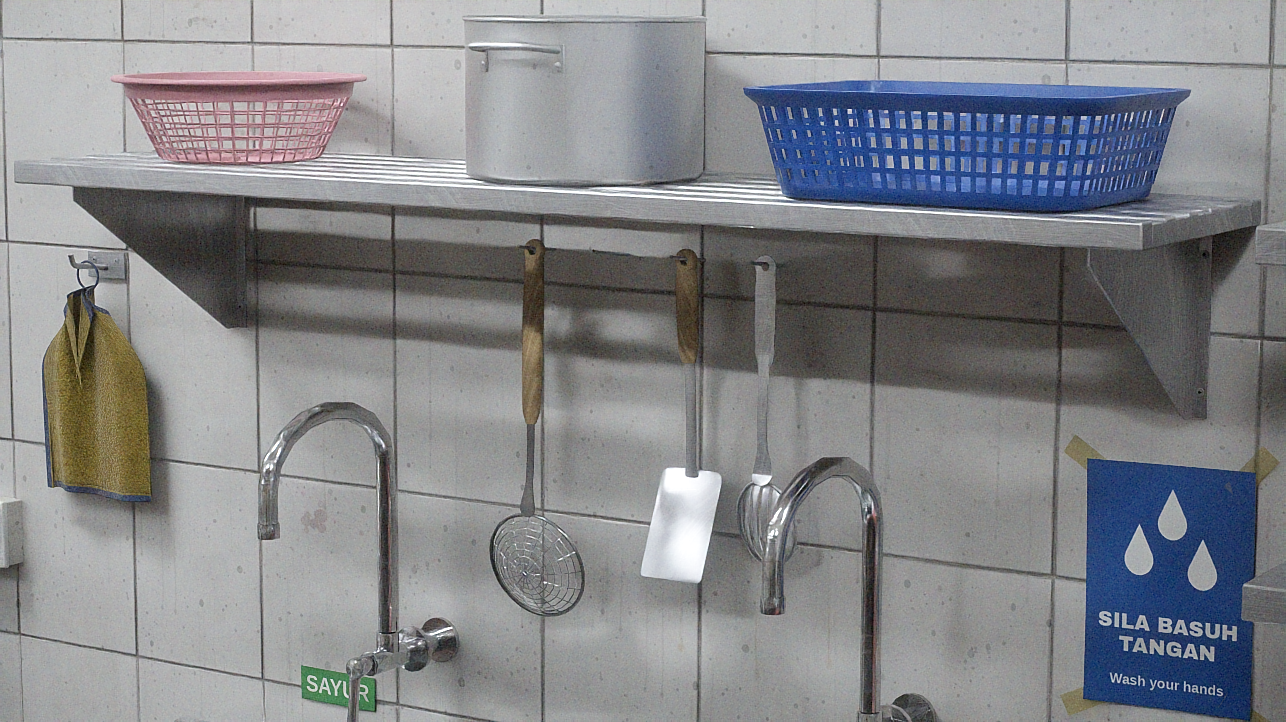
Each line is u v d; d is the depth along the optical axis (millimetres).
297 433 2777
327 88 2830
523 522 2961
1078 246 2244
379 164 2847
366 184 2637
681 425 2836
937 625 2701
